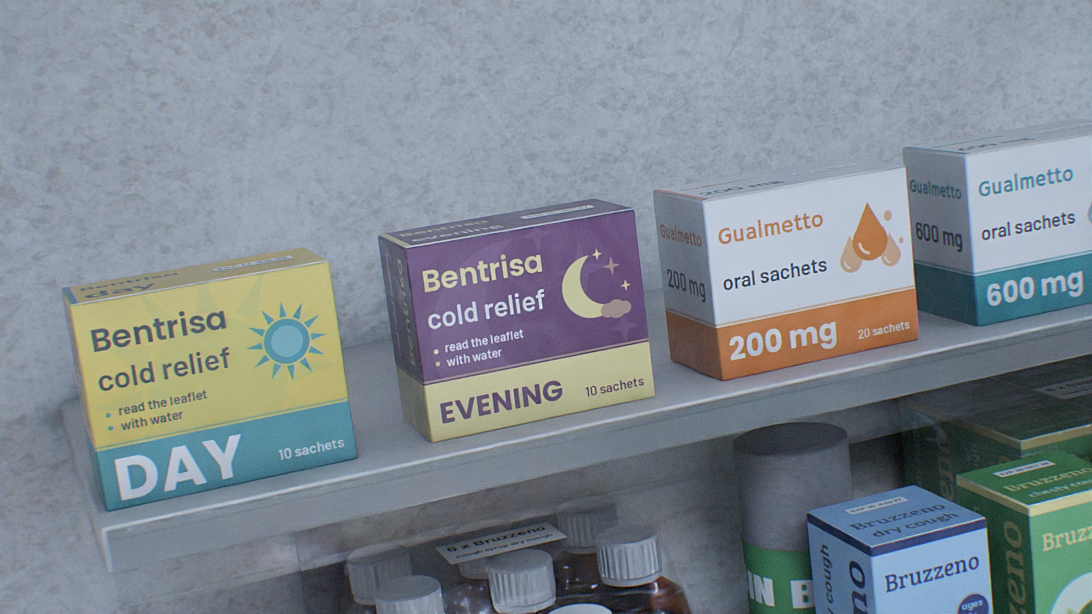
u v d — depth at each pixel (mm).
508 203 921
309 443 668
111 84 841
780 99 969
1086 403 941
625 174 943
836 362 737
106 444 641
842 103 983
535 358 695
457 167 908
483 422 691
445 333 681
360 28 880
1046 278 778
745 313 727
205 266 683
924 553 773
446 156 905
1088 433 902
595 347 703
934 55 1000
